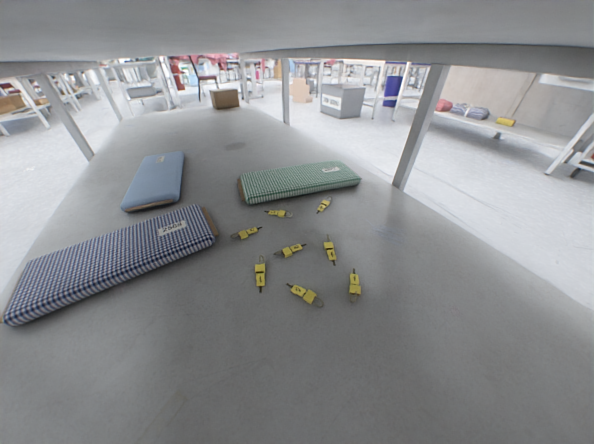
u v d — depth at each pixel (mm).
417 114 778
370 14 274
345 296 541
